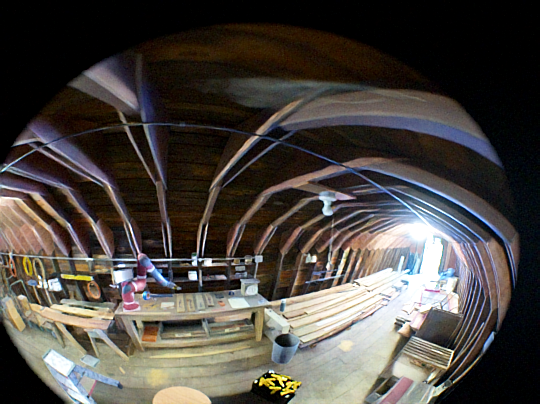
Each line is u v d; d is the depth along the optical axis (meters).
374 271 4.483
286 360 1.516
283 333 1.848
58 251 1.238
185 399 0.575
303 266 3.024
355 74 0.070
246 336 1.998
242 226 1.836
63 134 0.147
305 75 0.123
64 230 1.173
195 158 0.864
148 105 0.203
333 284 3.723
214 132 0.684
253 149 0.590
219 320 1.778
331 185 1.098
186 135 0.664
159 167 0.637
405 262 6.021
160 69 0.085
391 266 5.343
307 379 1.180
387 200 1.023
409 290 3.507
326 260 3.189
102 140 0.451
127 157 0.684
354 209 1.742
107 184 0.744
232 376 1.274
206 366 1.411
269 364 1.524
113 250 1.626
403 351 0.806
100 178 0.606
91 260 1.516
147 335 1.574
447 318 0.899
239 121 0.567
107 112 0.243
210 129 0.657
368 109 0.110
